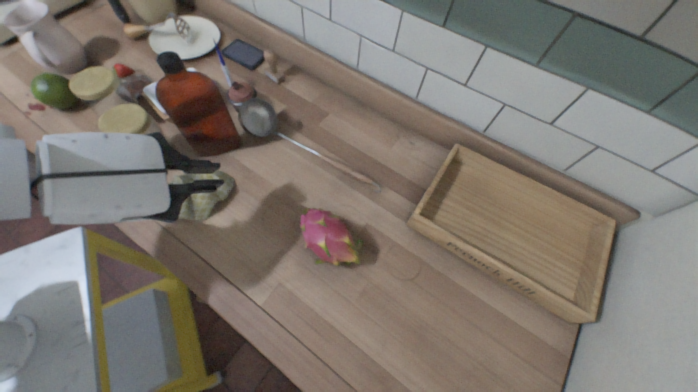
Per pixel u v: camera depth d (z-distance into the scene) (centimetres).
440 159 61.6
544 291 44.6
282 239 51.5
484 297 48.4
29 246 66.8
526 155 54.3
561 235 53.6
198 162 38.8
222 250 50.1
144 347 92.5
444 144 62.4
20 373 55.4
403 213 55.1
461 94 52.8
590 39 37.0
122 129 48.5
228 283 47.6
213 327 124.3
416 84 56.9
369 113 67.1
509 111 49.9
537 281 49.4
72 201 28.3
